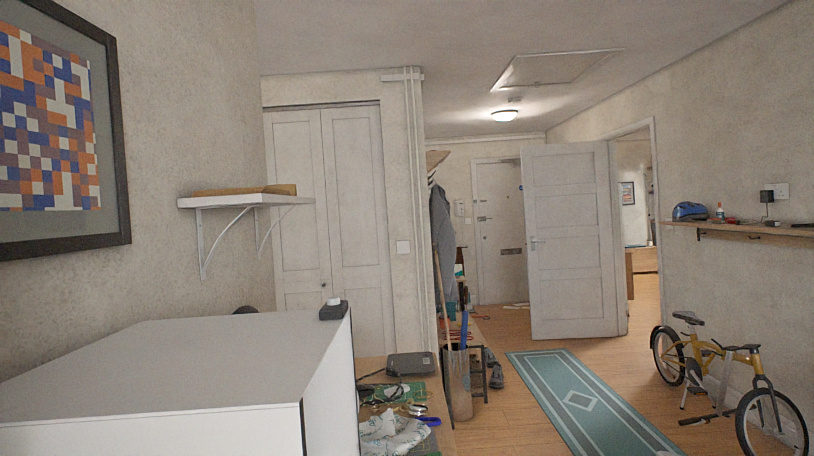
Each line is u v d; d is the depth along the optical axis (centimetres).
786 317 234.7
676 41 268.9
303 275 289.5
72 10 71.6
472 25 223.6
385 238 289.5
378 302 291.1
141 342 63.5
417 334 287.4
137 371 51.2
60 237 63.1
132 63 87.0
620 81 357.6
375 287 290.9
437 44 247.1
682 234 318.4
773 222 219.1
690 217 280.7
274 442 40.0
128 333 69.3
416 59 270.2
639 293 609.2
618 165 782.5
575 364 368.7
